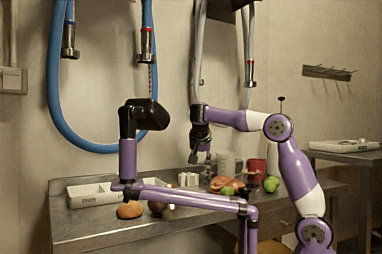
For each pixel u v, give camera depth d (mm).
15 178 926
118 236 664
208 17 1294
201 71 1290
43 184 969
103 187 966
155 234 714
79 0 1010
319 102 1747
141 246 1165
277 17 1533
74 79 1010
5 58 901
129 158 471
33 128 948
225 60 1360
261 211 906
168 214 774
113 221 717
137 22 1125
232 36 1377
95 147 948
